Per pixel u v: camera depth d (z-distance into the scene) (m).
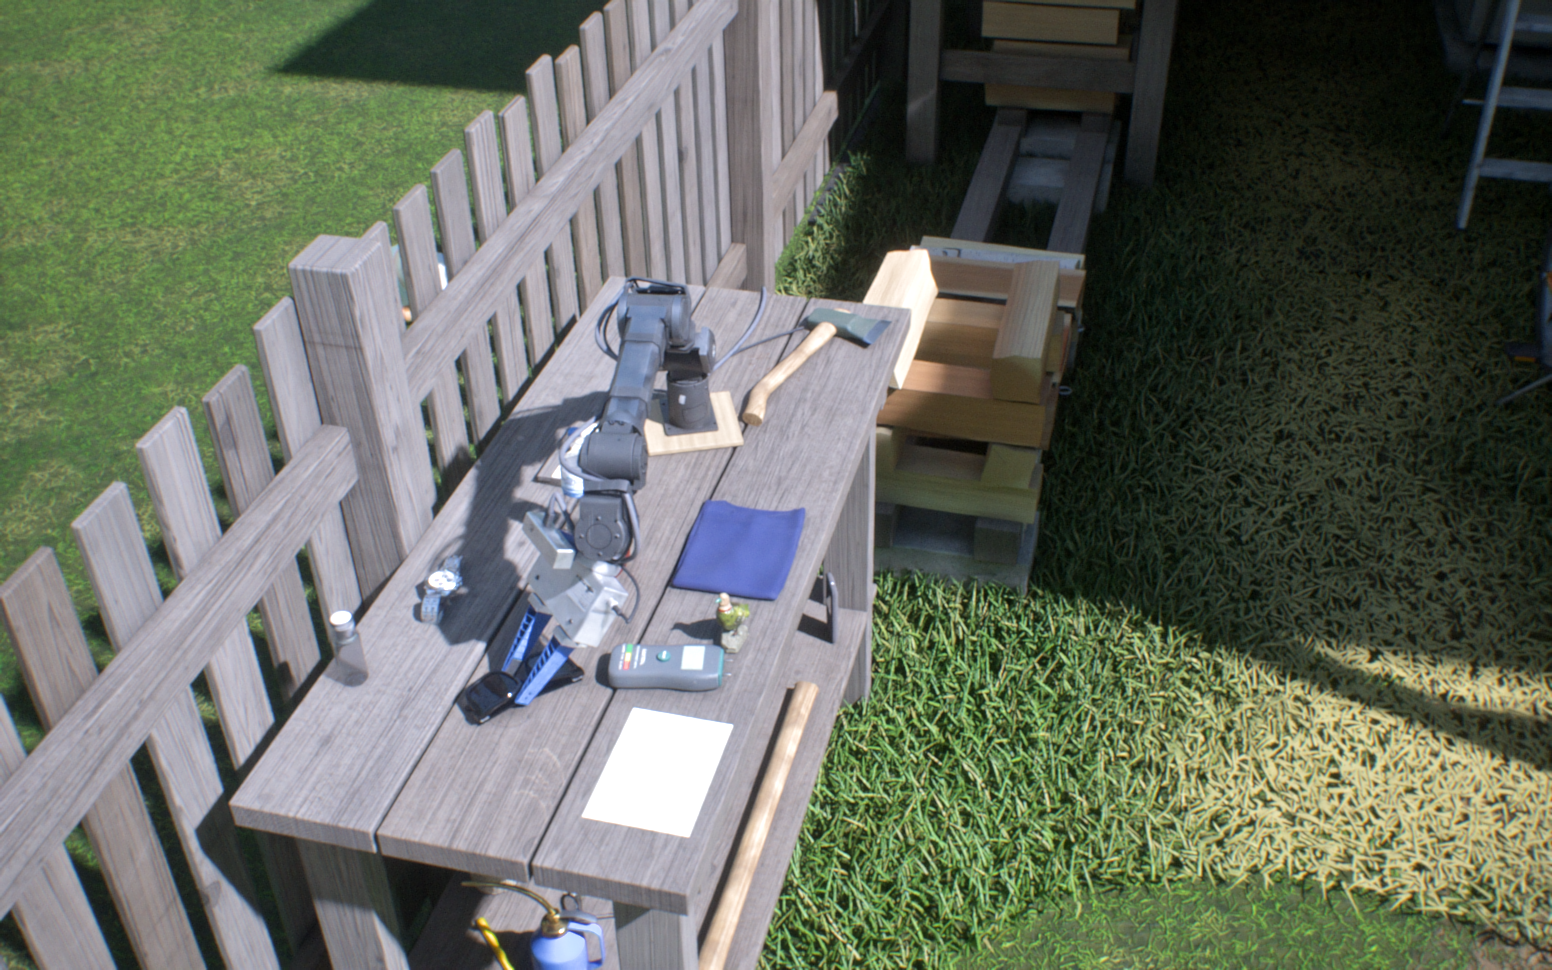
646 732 1.867
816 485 2.269
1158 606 3.299
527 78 2.596
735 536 2.157
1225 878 2.710
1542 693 3.013
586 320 2.681
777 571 2.094
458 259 2.401
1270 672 3.068
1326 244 4.564
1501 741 2.911
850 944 2.617
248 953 2.062
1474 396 3.923
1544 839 2.718
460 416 2.483
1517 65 5.497
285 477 1.963
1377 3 6.179
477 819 1.763
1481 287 4.357
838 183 4.917
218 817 1.947
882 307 2.692
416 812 1.774
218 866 1.962
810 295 4.356
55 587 1.588
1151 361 4.098
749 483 2.278
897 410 3.108
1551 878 2.648
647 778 1.806
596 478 1.797
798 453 2.338
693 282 3.643
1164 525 3.450
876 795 2.790
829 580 2.744
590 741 1.877
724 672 1.949
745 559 2.109
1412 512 3.542
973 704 3.072
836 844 2.708
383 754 1.850
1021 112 4.918
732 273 3.820
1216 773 2.860
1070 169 4.556
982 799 2.871
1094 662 3.163
